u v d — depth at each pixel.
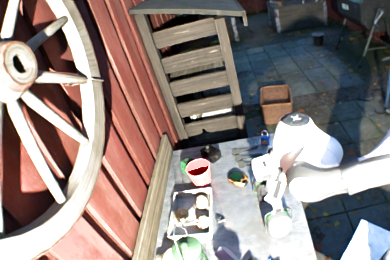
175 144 1.577
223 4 1.261
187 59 1.306
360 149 2.015
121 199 0.793
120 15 1.026
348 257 0.798
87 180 0.541
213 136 1.677
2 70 0.312
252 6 7.185
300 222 0.823
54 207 0.448
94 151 0.592
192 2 1.296
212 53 1.278
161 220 1.004
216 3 1.285
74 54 0.617
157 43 1.260
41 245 0.363
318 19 4.894
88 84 0.631
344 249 1.387
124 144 0.929
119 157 0.838
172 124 1.537
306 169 0.474
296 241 0.770
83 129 0.615
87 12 0.790
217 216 0.930
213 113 1.664
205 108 1.481
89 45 0.638
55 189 0.448
